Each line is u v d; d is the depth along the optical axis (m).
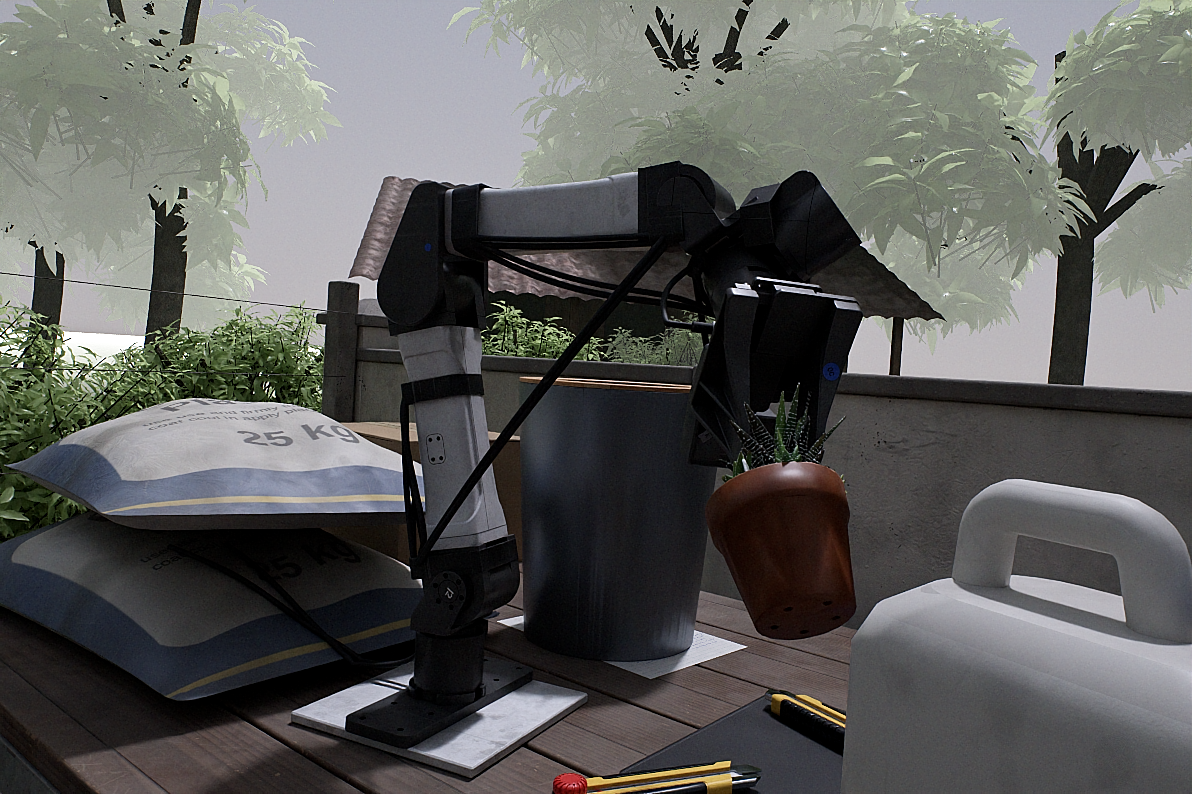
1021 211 11.399
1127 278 14.023
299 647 0.854
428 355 0.788
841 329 0.605
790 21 15.480
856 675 0.399
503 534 0.815
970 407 2.186
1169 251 13.108
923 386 2.239
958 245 15.544
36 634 0.965
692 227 0.686
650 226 0.696
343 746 0.737
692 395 0.642
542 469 0.998
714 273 0.694
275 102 18.853
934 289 14.664
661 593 0.990
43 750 0.710
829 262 0.681
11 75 10.716
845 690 0.939
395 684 0.854
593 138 14.771
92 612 0.883
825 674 0.985
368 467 0.934
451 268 0.803
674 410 0.965
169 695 0.753
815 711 0.818
